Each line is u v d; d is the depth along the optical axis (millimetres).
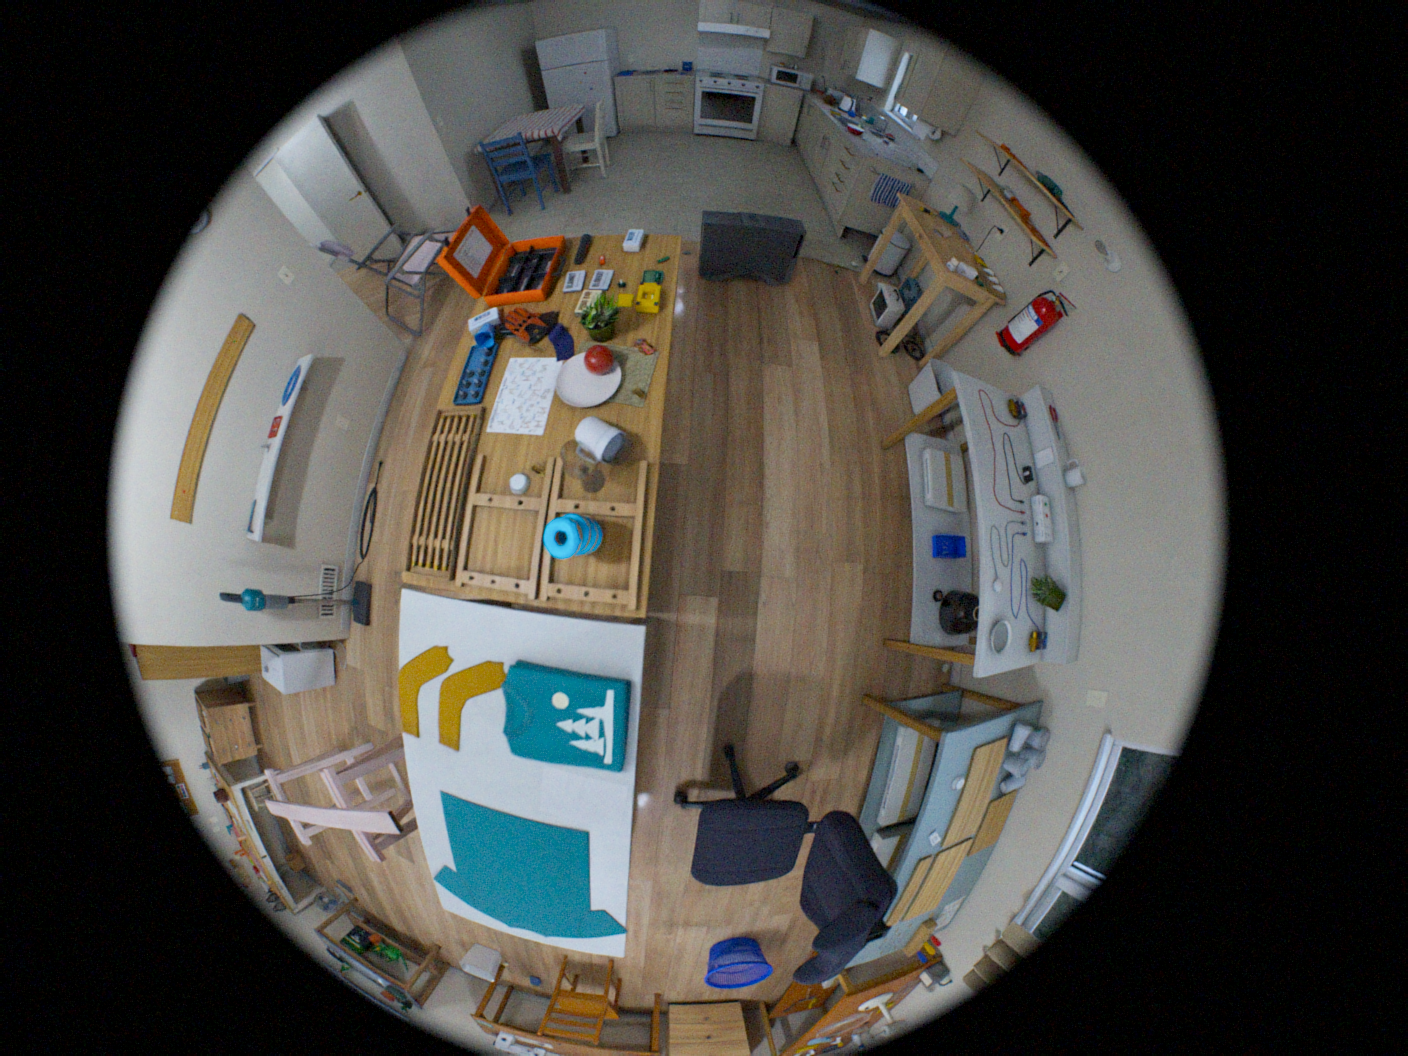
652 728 1573
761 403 1857
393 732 1529
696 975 1149
